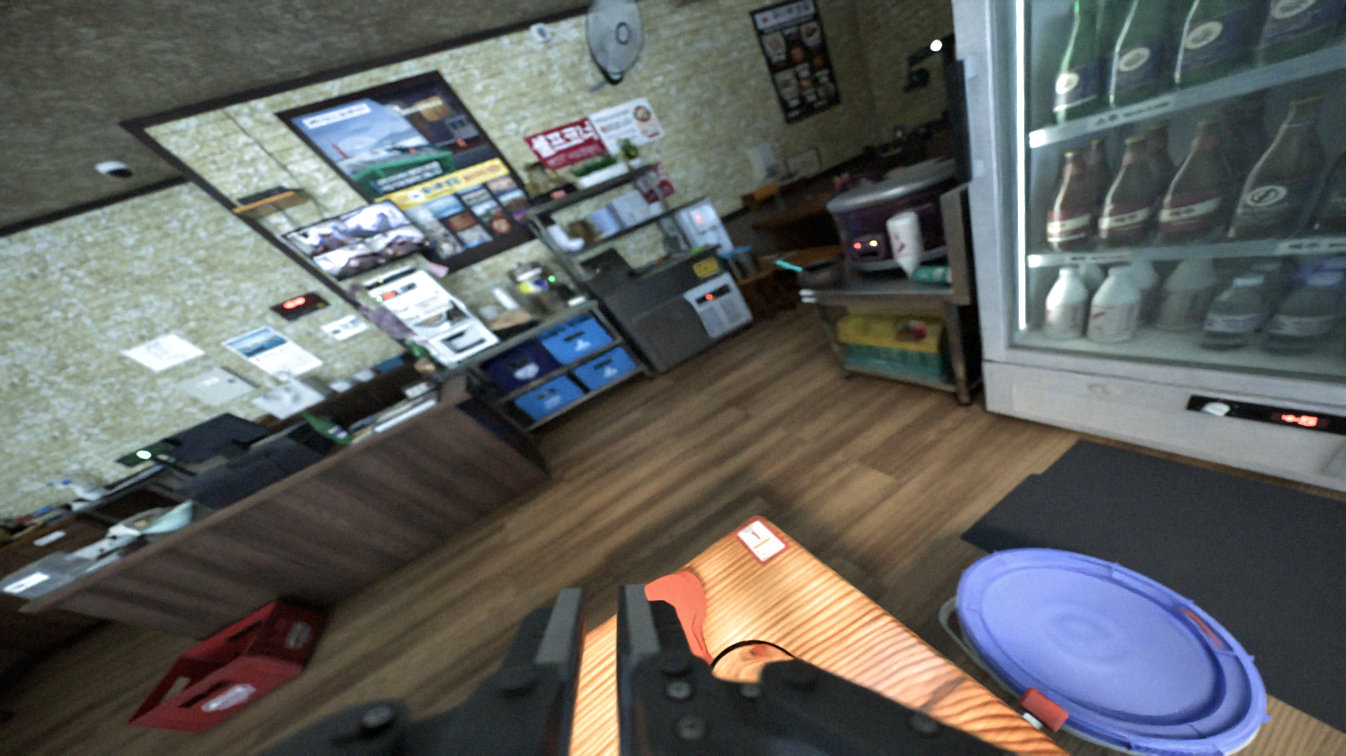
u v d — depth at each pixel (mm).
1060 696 516
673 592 401
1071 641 571
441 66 2063
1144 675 516
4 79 1292
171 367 2481
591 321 2305
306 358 2768
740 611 381
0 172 1659
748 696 60
